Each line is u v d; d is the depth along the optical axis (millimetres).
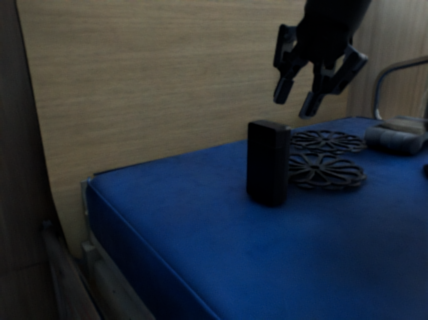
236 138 976
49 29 641
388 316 334
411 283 376
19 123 761
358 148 752
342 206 535
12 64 726
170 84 813
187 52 819
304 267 399
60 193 727
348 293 362
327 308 343
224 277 385
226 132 949
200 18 817
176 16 781
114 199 579
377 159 750
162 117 822
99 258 755
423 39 1678
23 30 619
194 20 809
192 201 556
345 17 424
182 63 818
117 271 603
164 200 564
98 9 682
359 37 1386
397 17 1504
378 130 811
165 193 590
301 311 340
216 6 834
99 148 752
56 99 678
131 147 795
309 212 516
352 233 464
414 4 1553
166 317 426
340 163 726
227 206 536
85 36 680
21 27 633
